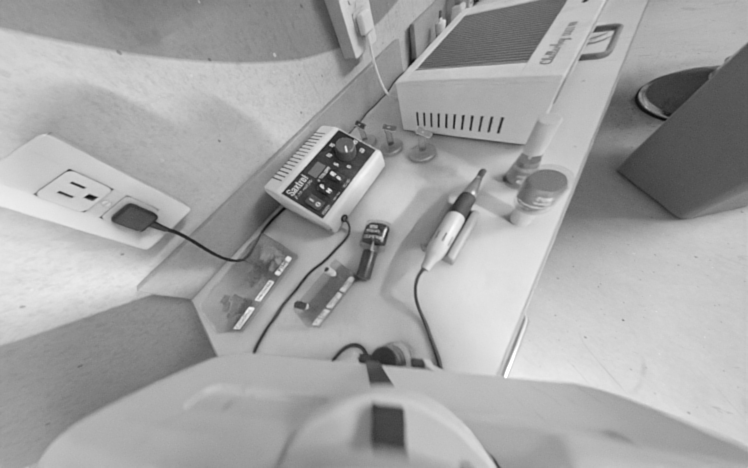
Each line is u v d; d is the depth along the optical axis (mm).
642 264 798
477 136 287
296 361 99
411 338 190
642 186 917
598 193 989
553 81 194
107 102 197
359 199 297
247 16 250
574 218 965
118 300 262
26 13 154
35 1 154
